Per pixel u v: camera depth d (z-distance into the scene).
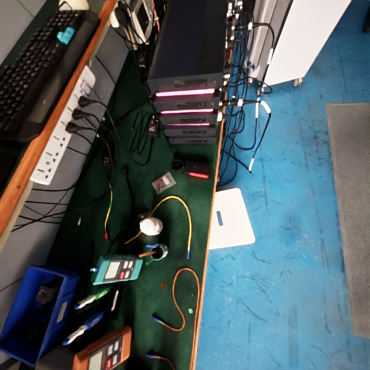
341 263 0.989
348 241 1.015
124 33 1.002
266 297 1.008
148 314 0.503
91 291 0.561
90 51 0.401
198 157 0.651
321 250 1.031
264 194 1.215
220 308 1.037
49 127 0.327
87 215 0.666
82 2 0.431
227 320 1.010
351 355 0.855
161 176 0.656
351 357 0.852
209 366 0.955
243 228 0.762
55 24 0.389
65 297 0.530
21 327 0.553
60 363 0.452
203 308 1.056
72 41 0.371
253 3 1.986
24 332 0.556
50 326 0.483
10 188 0.278
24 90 0.323
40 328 0.526
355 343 0.866
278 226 1.125
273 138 1.350
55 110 0.334
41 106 0.316
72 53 0.360
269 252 1.085
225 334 0.989
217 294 1.066
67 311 0.549
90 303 0.549
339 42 1.537
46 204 0.653
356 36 1.521
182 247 0.548
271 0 0.949
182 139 0.653
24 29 0.517
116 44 0.943
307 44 1.136
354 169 1.144
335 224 1.062
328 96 1.375
